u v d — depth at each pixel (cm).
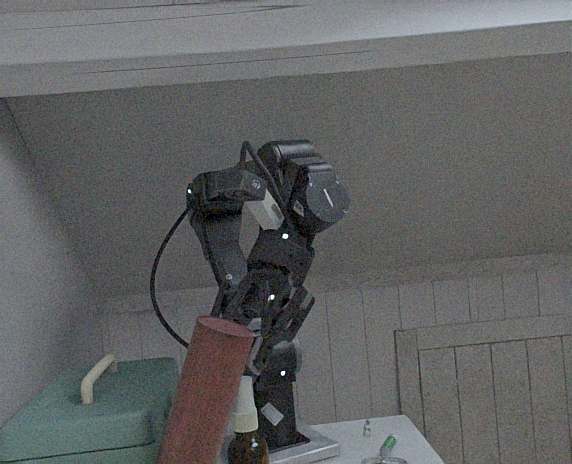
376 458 89.2
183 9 97.0
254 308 75.0
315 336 165.1
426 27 94.7
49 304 121.2
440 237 156.1
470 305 167.8
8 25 94.0
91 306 153.5
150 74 93.6
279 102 115.3
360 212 144.2
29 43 91.8
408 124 123.7
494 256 166.1
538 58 114.6
